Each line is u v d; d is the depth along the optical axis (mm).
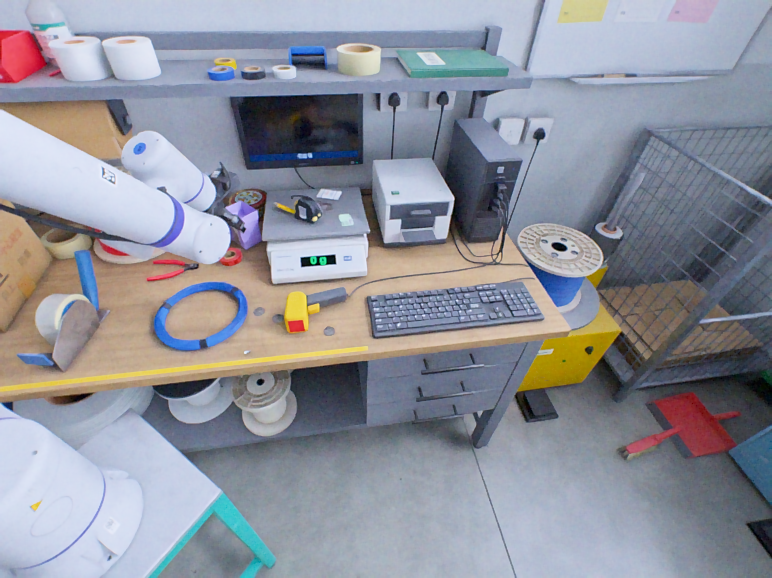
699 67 1300
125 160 759
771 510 1379
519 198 1588
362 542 1278
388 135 1311
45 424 1193
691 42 1238
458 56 1030
